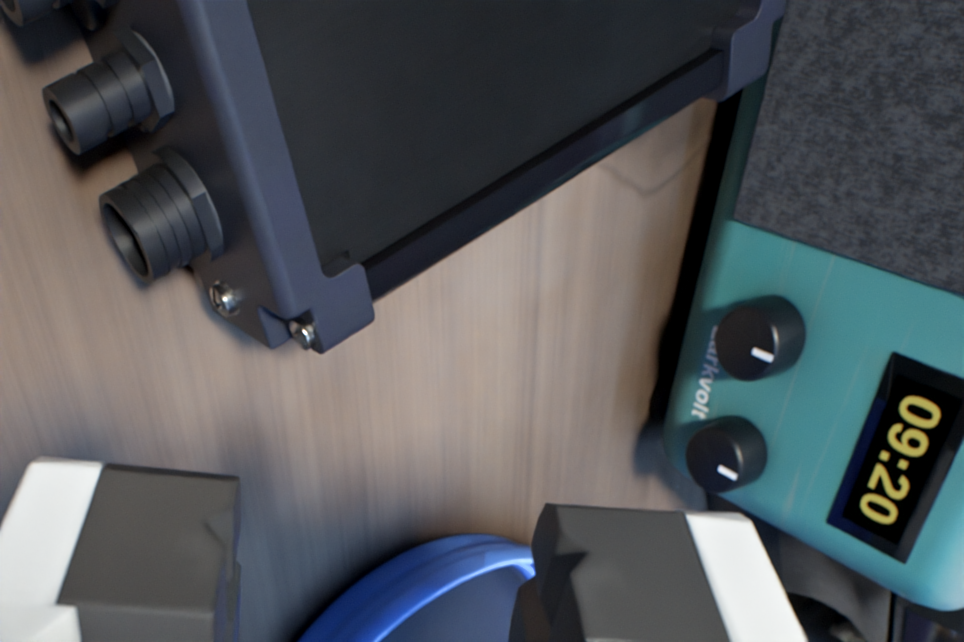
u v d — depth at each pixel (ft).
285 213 0.669
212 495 0.218
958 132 0.897
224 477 0.226
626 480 1.463
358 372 1.043
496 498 1.303
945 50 0.881
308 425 1.043
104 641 0.196
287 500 1.085
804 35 0.976
